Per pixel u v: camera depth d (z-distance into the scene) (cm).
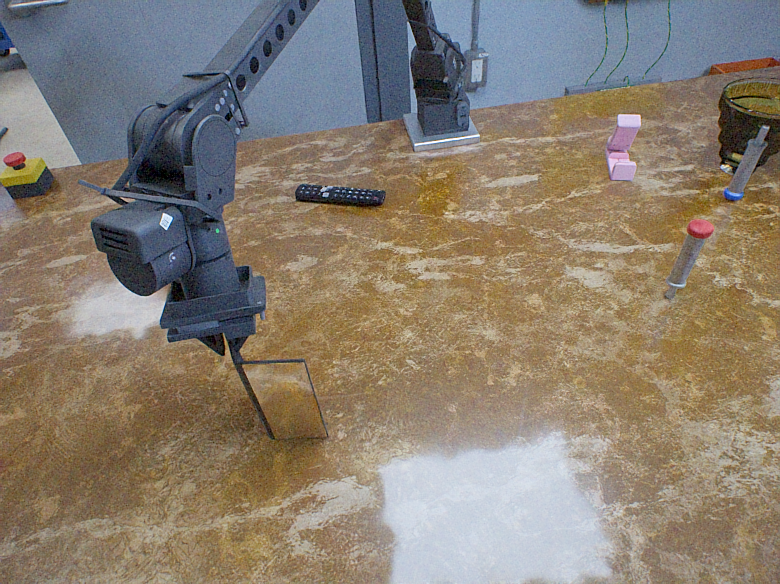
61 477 63.4
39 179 108.9
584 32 171.4
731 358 67.2
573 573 51.3
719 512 54.1
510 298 77.8
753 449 58.5
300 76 152.1
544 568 51.8
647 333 71.1
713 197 90.5
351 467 61.1
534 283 79.6
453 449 61.6
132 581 54.3
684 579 50.1
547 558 52.4
